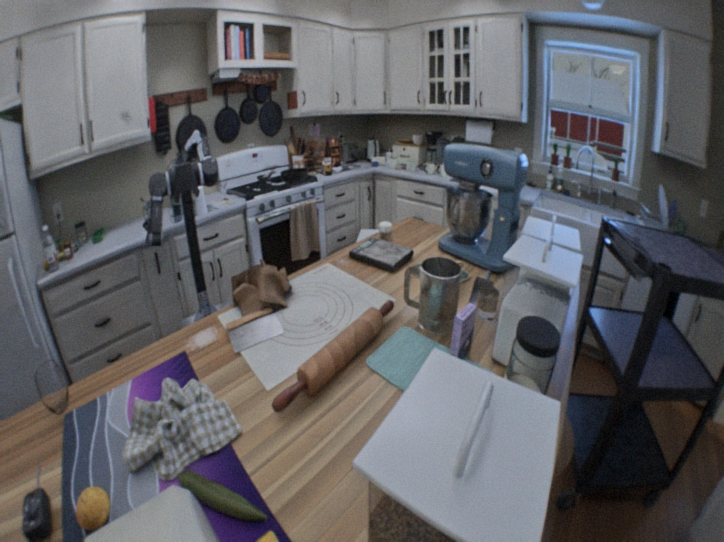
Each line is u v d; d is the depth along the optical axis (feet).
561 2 5.069
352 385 2.056
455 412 0.880
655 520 2.264
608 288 5.168
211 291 6.448
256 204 6.831
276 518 1.247
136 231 5.355
